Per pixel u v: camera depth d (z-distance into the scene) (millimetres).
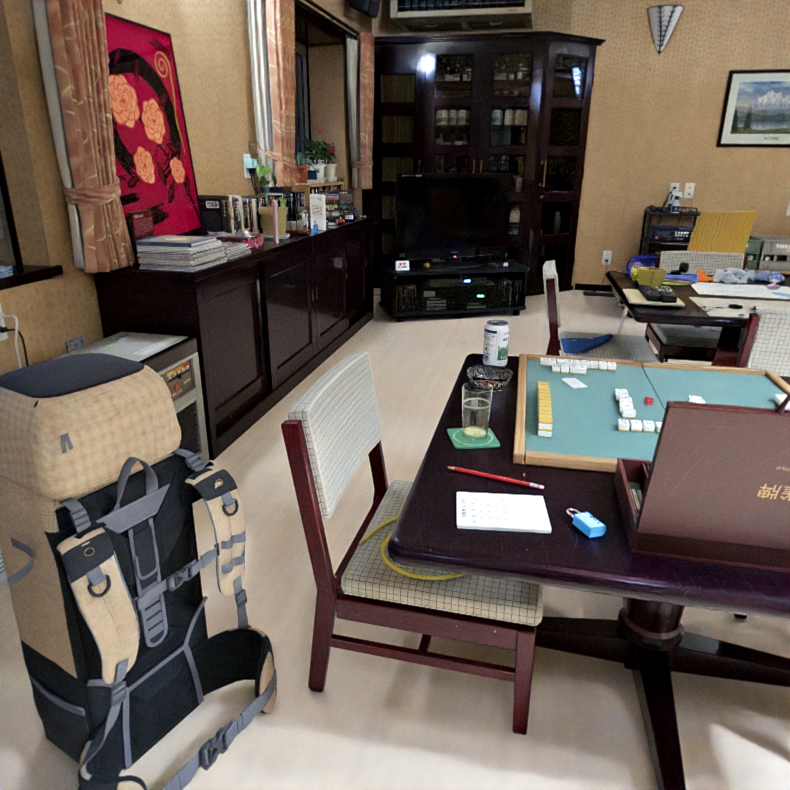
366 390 1509
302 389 3182
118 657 987
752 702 1361
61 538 962
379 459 1633
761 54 4806
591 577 848
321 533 1230
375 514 1490
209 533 1955
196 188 2759
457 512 977
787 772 1204
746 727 1300
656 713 1238
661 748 1173
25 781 1173
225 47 3028
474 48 4859
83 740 1125
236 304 2593
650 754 1209
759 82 4857
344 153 4941
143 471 1087
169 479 1128
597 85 5122
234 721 1204
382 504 1527
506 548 898
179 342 2129
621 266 5555
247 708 1229
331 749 1243
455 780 1183
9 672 1421
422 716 1319
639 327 4437
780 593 810
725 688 1396
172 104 2586
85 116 1934
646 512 837
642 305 2420
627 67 5033
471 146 5105
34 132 1953
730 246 3547
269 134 3421
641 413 1351
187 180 2697
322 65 4756
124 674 1006
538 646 1478
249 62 3278
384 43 5014
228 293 2518
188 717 1311
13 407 962
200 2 2786
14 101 1899
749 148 5034
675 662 1398
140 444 1056
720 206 5220
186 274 2178
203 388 2321
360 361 1489
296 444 1169
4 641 1511
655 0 4841
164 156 2534
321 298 3527
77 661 1064
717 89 4947
